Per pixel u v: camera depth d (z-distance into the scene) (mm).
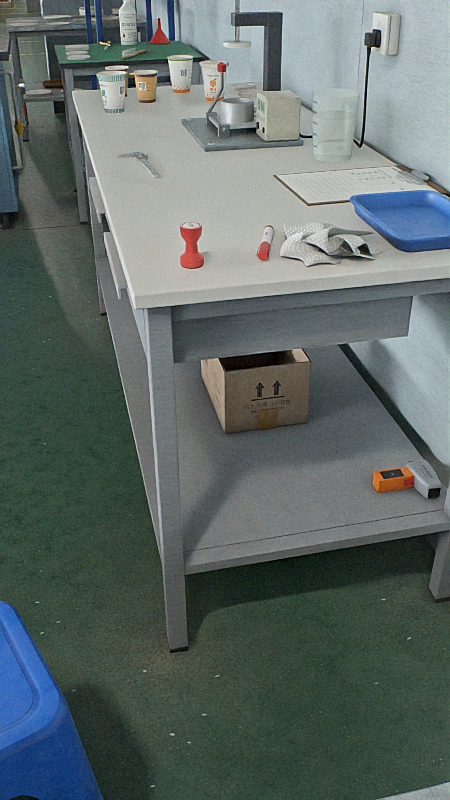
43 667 1047
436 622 1697
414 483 1699
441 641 1652
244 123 2001
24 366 2708
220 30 3416
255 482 1731
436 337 1749
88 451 2265
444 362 1726
